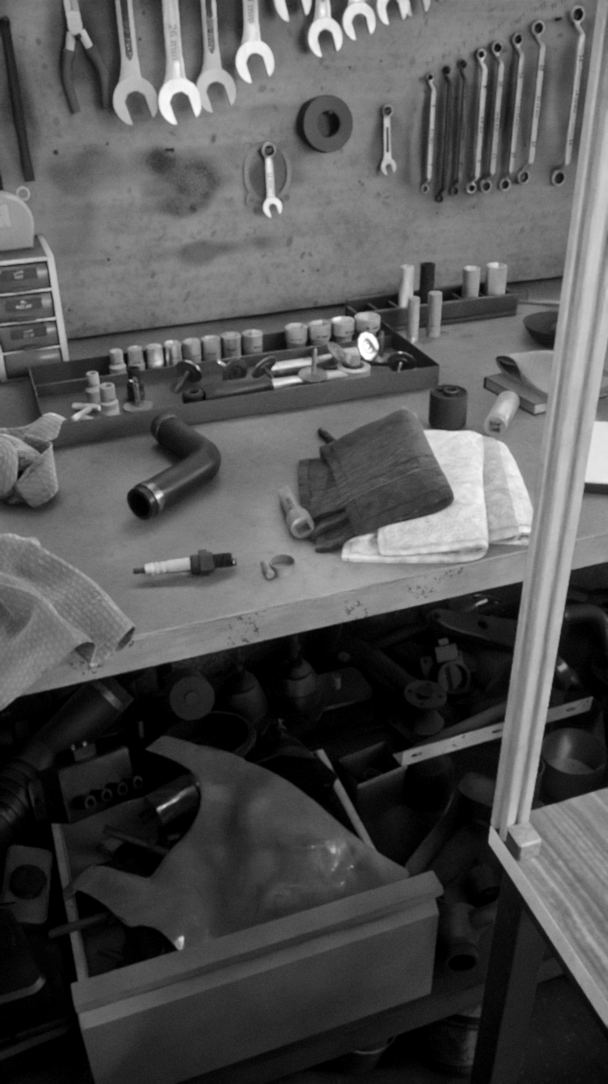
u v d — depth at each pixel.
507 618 1.883
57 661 0.707
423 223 1.444
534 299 1.468
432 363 1.200
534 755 0.649
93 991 1.002
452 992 1.230
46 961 1.175
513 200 1.476
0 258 1.162
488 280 1.408
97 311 1.342
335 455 0.981
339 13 1.250
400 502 0.854
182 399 1.131
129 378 1.151
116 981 1.012
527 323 1.333
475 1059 0.861
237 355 1.250
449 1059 1.415
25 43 1.145
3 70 1.151
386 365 1.255
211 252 1.355
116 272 1.324
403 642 1.769
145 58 1.199
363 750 1.495
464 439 0.940
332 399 1.152
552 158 1.463
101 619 0.761
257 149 1.304
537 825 0.703
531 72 1.381
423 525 0.850
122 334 1.377
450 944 1.228
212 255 1.358
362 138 1.346
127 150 1.247
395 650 1.789
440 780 1.456
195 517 0.924
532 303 1.467
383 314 1.349
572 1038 1.488
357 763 1.503
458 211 1.454
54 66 1.168
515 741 0.639
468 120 1.386
